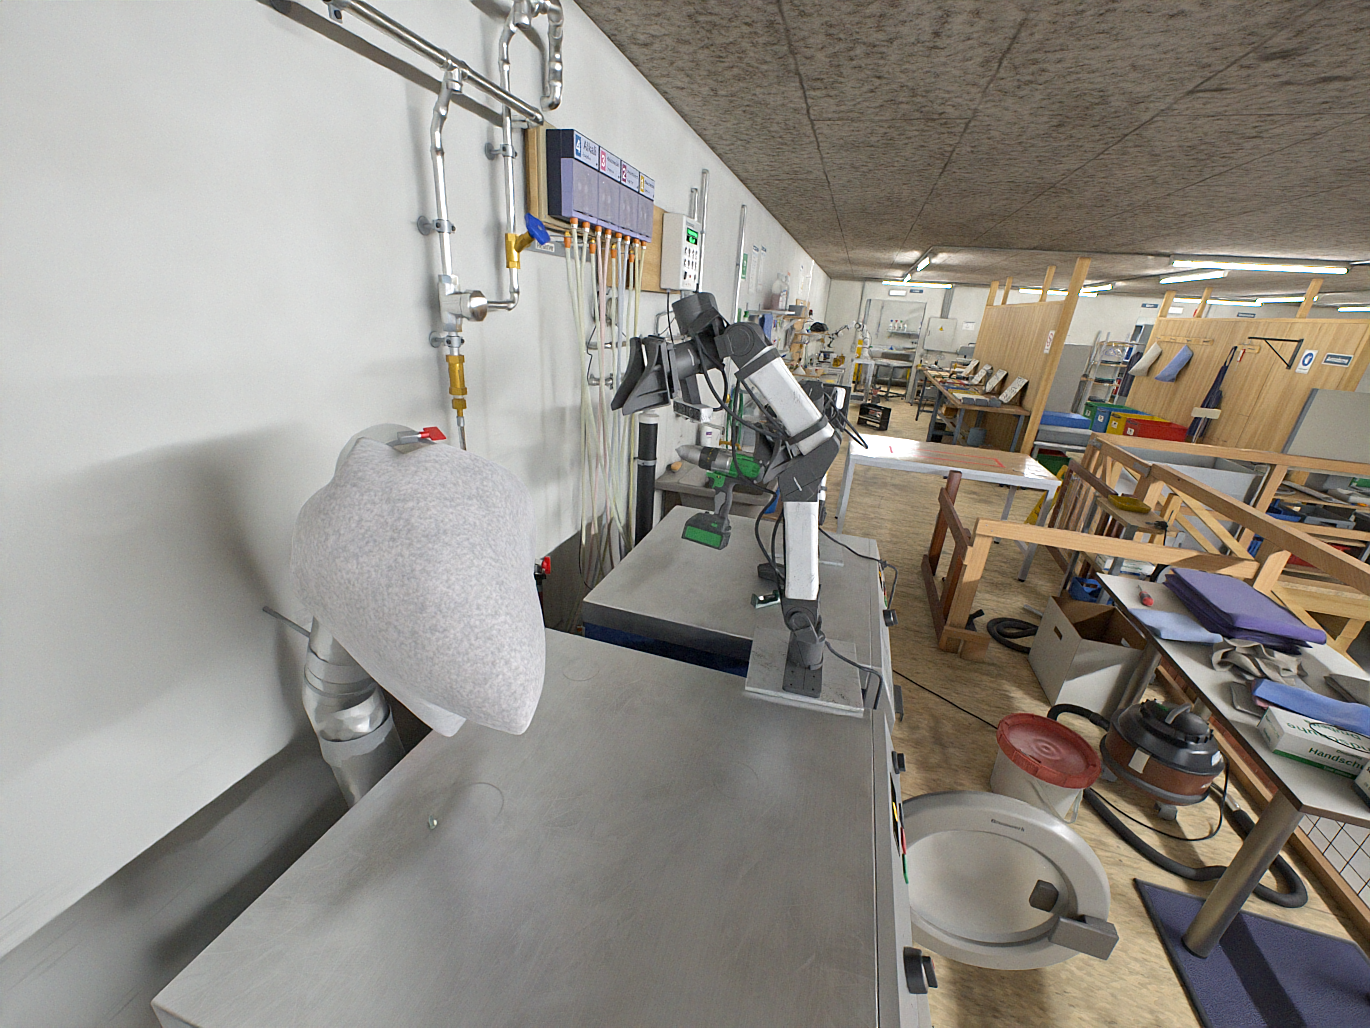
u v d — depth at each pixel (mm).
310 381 844
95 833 677
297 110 757
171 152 633
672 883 662
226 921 864
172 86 624
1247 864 1459
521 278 1308
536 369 1437
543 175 1239
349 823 706
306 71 760
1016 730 2096
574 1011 537
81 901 675
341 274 862
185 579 724
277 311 778
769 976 577
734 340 874
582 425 1542
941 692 2657
